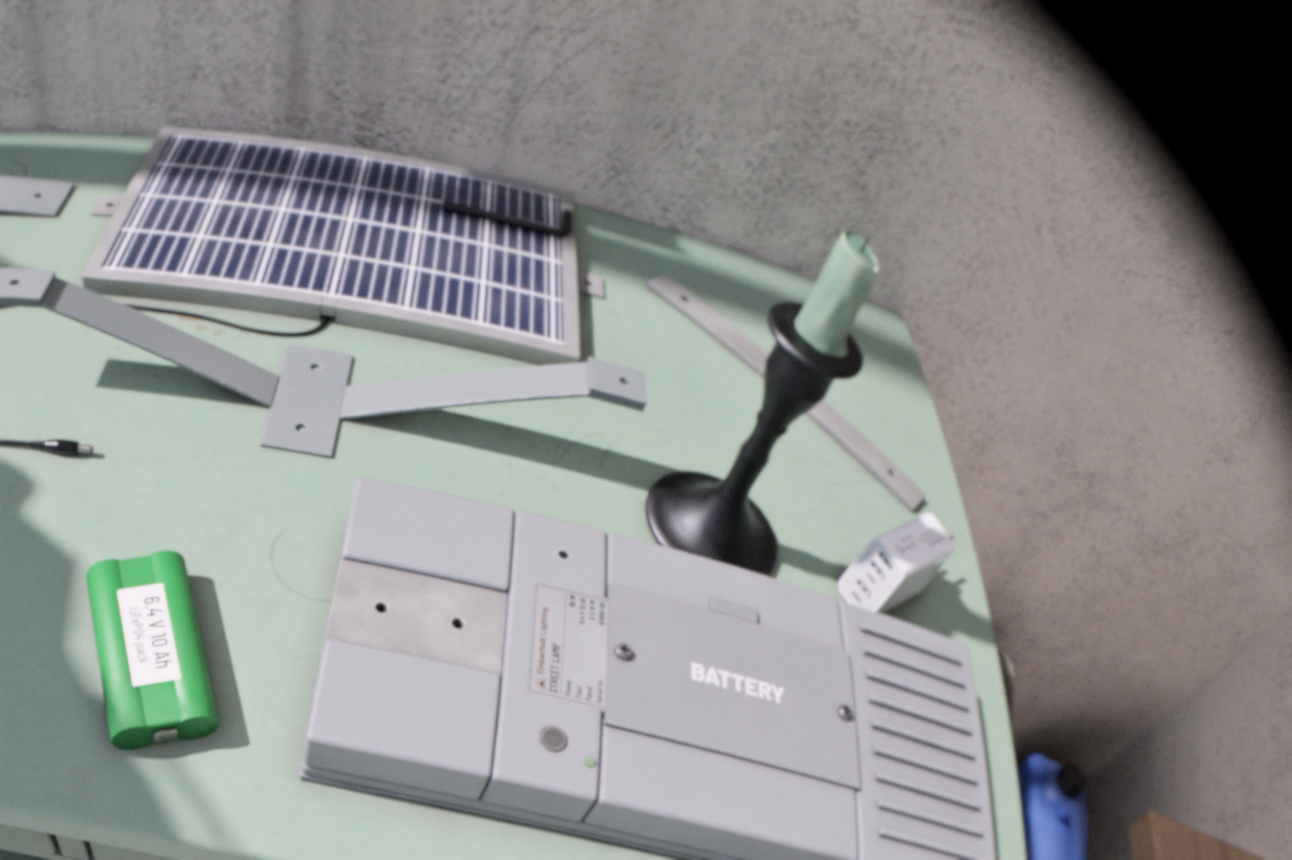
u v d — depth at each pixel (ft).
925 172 1.909
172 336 2.038
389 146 2.458
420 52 2.137
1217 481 2.245
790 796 1.619
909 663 1.706
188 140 2.452
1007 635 3.469
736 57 1.847
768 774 1.634
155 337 2.019
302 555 1.962
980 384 2.479
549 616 1.738
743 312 2.301
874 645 1.737
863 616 1.761
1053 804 3.710
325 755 1.690
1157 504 2.498
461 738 1.652
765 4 1.662
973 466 2.794
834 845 1.587
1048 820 3.704
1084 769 4.043
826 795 1.621
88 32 2.239
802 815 1.607
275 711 1.840
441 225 2.302
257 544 1.971
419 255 2.248
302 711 1.840
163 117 2.500
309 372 2.136
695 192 2.300
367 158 2.422
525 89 2.164
